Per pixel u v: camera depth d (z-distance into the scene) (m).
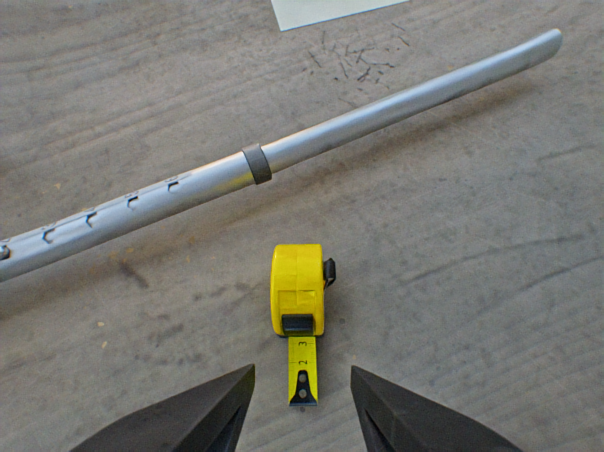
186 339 0.207
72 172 0.255
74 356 0.207
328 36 0.289
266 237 0.228
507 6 0.287
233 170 0.208
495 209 0.225
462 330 0.200
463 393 0.188
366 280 0.213
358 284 0.213
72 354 0.208
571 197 0.225
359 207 0.232
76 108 0.276
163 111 0.270
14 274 0.199
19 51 0.299
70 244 0.198
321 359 0.199
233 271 0.221
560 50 0.268
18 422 0.197
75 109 0.276
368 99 0.263
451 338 0.199
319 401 0.191
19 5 0.315
